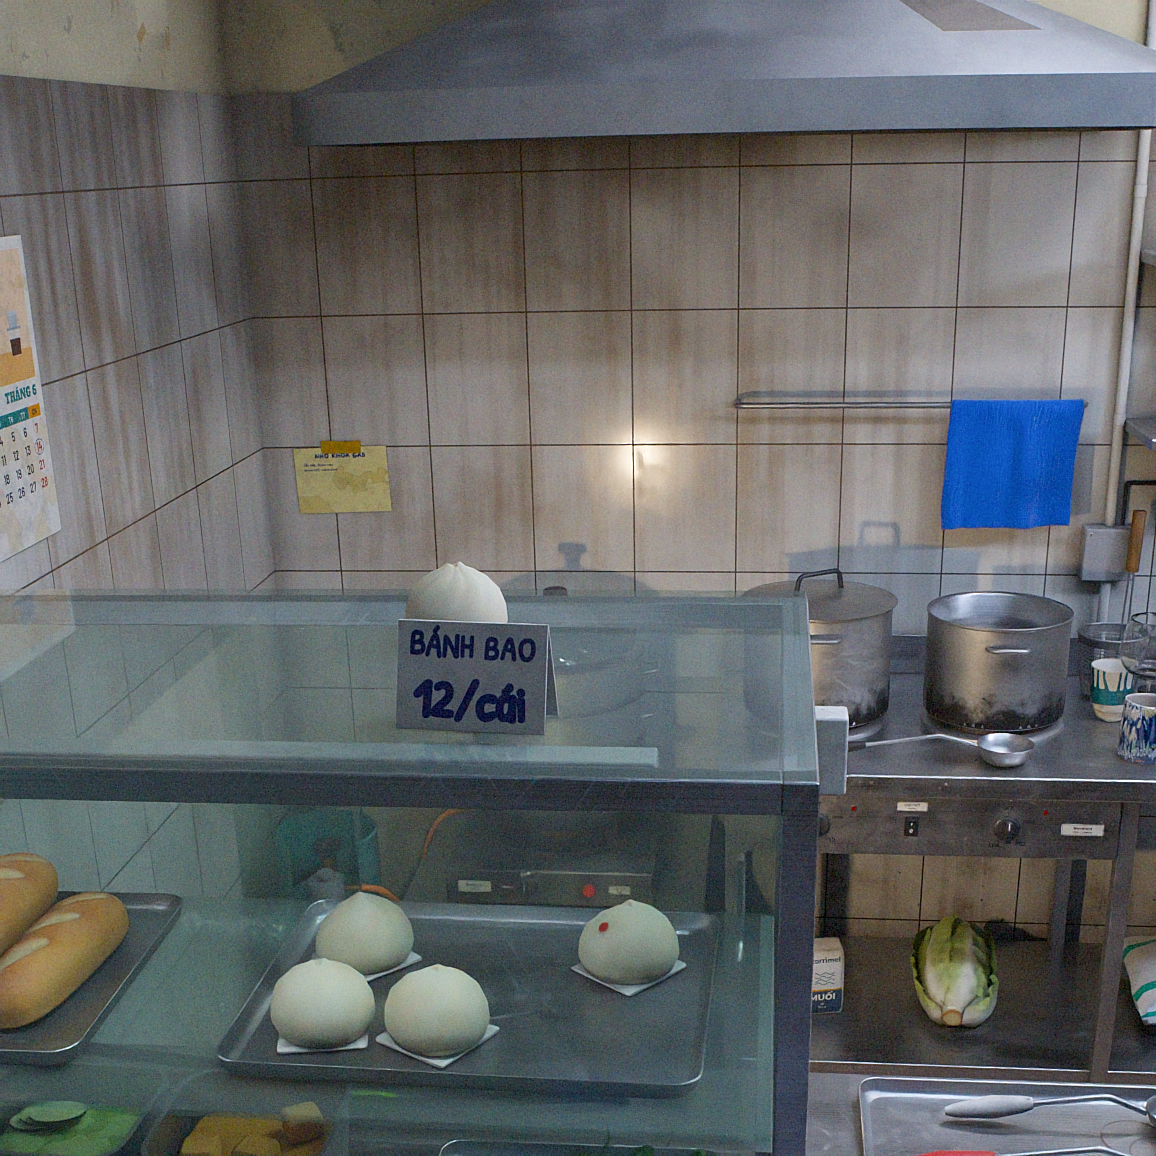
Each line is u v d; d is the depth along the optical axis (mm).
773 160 2791
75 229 2229
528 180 2851
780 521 3041
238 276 2925
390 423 3054
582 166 2832
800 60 2196
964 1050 2904
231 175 2868
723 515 3049
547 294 2926
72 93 2201
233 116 2864
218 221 2809
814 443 2976
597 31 2253
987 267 2819
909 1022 3002
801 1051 1000
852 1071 2884
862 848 2682
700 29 2235
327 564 3179
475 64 2256
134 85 2439
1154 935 3123
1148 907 3261
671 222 2852
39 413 2131
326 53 2814
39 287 2125
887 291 2855
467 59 2261
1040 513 2921
